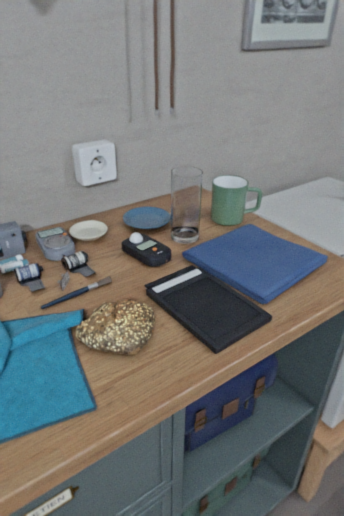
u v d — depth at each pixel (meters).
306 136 1.305
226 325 0.608
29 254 0.791
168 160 1.016
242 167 1.191
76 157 0.844
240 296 0.668
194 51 0.918
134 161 0.957
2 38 0.686
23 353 0.561
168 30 0.858
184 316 0.622
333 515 1.183
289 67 1.119
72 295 0.669
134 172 0.971
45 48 0.733
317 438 1.069
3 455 0.437
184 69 0.924
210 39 0.929
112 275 0.733
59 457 0.436
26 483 0.412
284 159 1.291
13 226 0.768
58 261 0.771
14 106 0.746
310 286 0.714
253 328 0.606
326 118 1.324
